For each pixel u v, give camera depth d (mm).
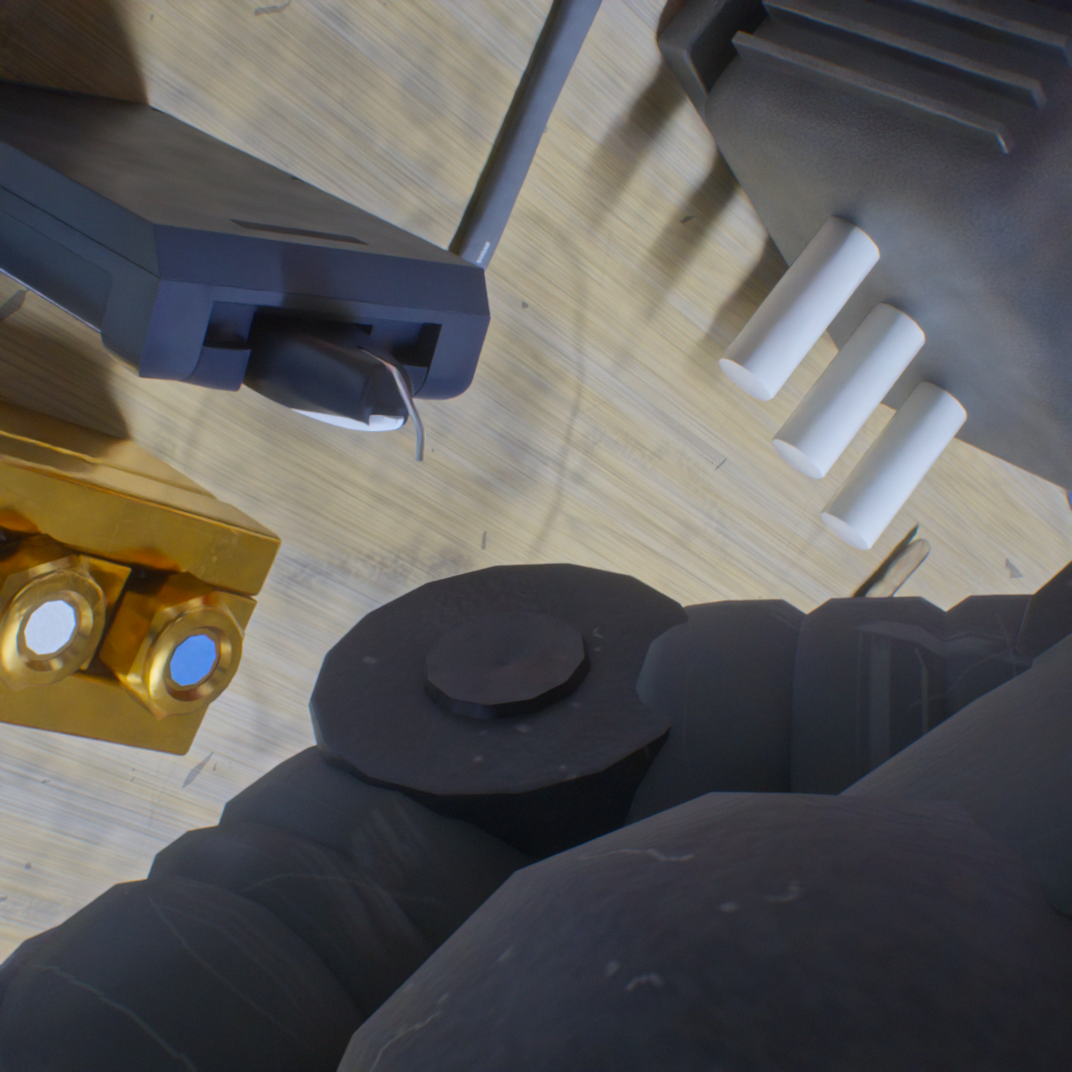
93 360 546
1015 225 570
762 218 660
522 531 674
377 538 634
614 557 707
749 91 619
